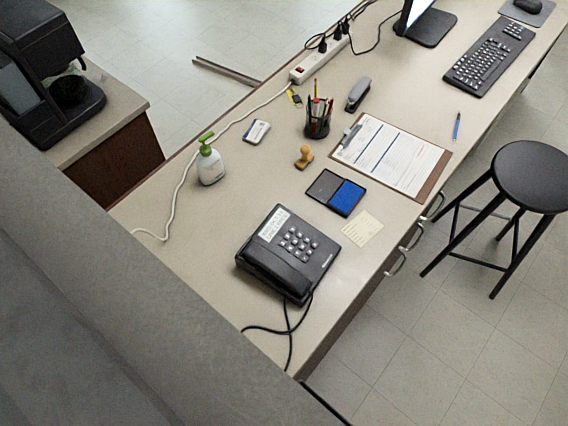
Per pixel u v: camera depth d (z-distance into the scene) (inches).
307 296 37.75
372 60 56.57
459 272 80.16
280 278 37.08
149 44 118.34
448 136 49.20
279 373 11.10
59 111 50.39
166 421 8.82
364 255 41.25
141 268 12.79
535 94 105.09
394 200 44.60
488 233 84.51
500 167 57.37
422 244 83.49
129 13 126.26
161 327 11.81
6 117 52.01
